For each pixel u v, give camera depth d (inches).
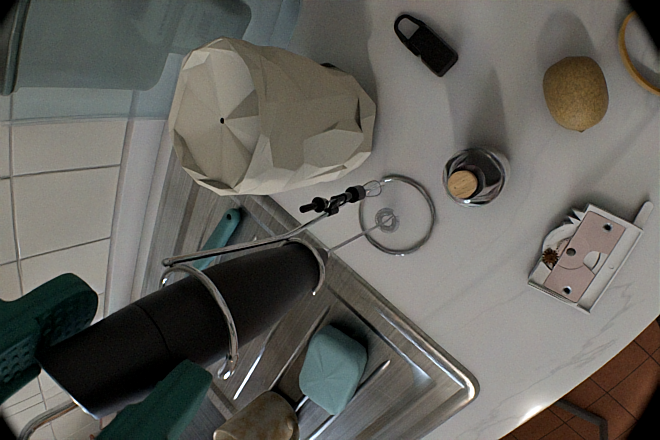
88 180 18.26
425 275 12.09
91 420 35.79
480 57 9.64
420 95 10.91
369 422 15.22
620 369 36.46
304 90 7.78
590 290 8.95
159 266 22.80
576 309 9.45
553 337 9.96
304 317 16.19
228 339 4.57
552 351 10.05
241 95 7.62
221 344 4.74
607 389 37.66
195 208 19.42
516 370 10.82
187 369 3.73
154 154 20.09
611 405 37.47
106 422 37.78
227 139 8.14
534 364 10.44
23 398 23.98
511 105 9.46
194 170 8.75
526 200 9.75
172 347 4.12
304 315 16.16
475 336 11.45
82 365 3.39
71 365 3.33
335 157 9.74
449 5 9.77
